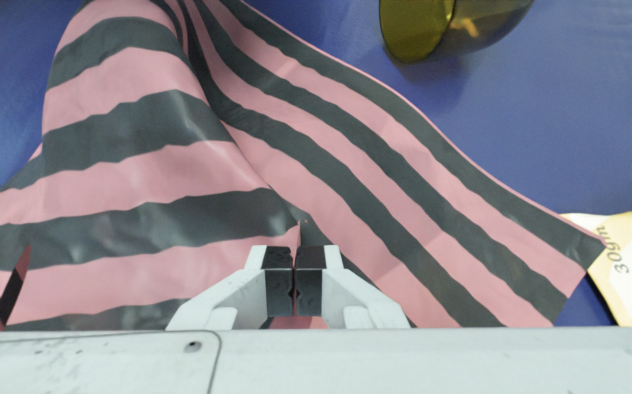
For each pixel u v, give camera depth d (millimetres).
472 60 222
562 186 188
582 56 232
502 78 218
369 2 238
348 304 70
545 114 208
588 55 232
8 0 214
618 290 156
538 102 212
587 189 188
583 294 163
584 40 238
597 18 249
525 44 232
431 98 207
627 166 196
